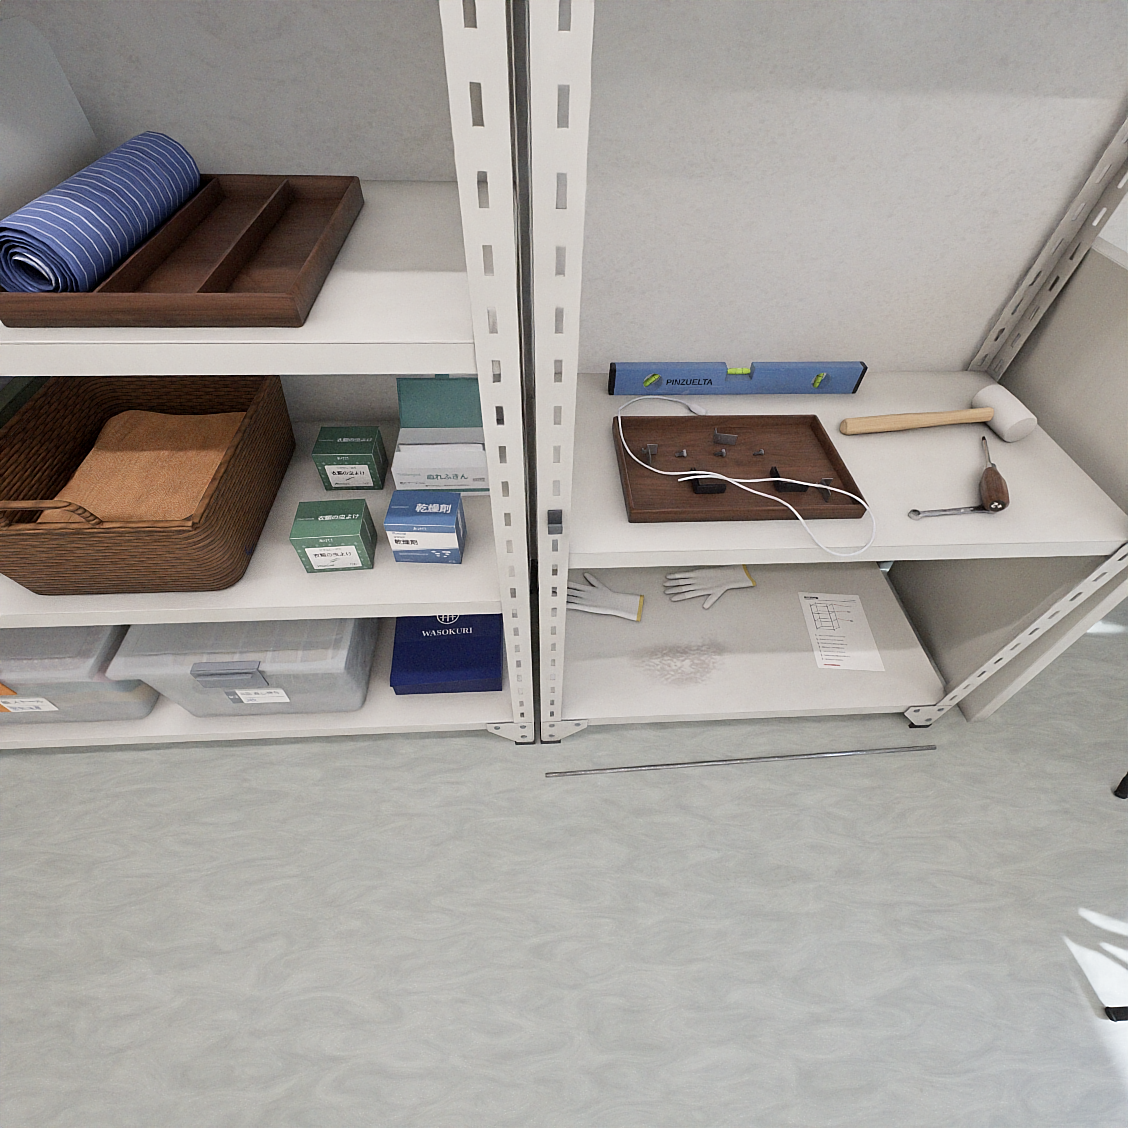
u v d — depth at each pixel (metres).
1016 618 1.103
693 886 1.053
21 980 0.936
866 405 0.990
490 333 0.505
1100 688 1.348
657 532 0.777
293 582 0.829
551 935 0.997
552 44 0.360
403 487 0.937
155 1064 0.874
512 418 0.575
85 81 0.706
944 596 1.319
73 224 0.496
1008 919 1.033
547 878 1.055
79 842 1.072
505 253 0.454
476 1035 0.907
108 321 0.503
